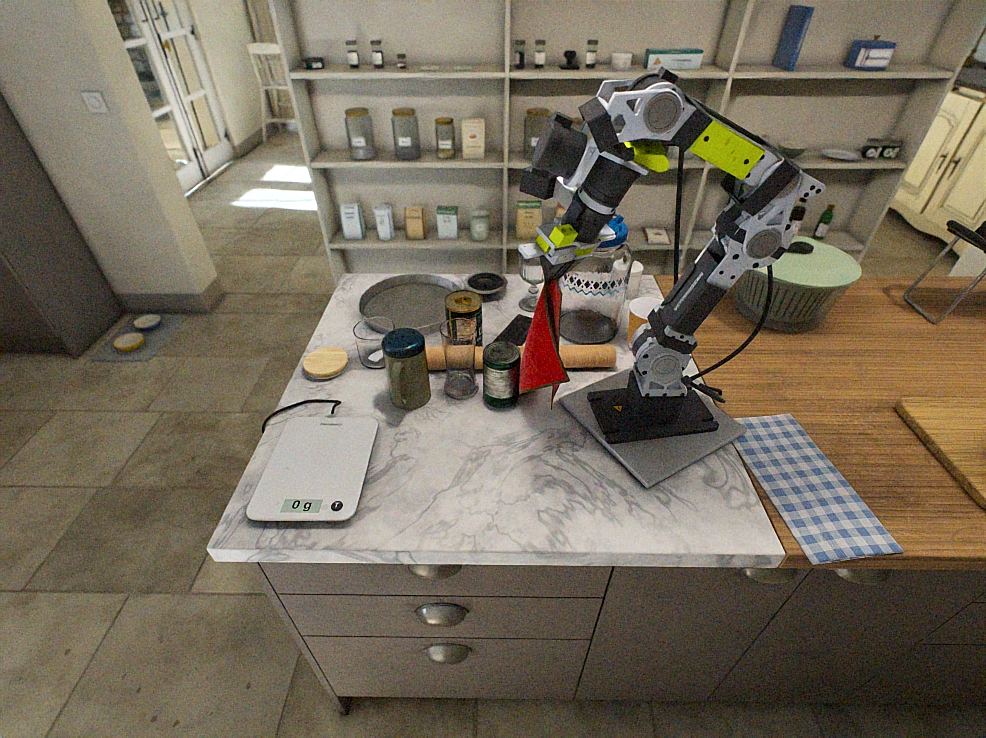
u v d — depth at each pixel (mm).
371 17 1973
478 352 1026
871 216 2329
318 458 845
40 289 2351
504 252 2417
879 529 753
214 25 4630
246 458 2048
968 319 1195
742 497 803
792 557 729
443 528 761
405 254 2631
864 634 983
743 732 1320
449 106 2174
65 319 2487
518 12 1956
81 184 2416
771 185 619
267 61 5294
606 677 1147
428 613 921
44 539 1764
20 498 1899
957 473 825
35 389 2380
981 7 1803
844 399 980
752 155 601
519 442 896
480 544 740
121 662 1455
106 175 2387
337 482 806
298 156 5171
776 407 963
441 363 1025
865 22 1962
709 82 2102
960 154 3264
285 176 4707
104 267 2705
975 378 1028
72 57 2075
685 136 590
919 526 761
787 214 646
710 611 929
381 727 1330
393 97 2155
